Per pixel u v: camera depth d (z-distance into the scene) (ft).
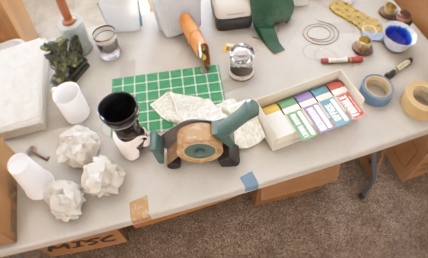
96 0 8.276
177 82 3.578
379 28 3.909
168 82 3.582
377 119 3.276
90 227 2.816
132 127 2.848
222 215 5.385
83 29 3.631
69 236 2.798
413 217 5.204
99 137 3.275
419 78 3.532
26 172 2.678
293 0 4.095
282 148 3.148
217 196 2.956
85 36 3.700
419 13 4.100
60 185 2.780
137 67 3.723
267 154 3.122
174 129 2.863
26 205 2.925
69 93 3.347
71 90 3.322
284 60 3.703
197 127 2.752
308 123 3.027
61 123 3.377
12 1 6.368
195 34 3.498
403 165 5.339
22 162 2.717
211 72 3.632
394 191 5.442
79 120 3.340
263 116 3.025
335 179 4.852
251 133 3.163
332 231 5.160
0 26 6.169
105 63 3.776
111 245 5.170
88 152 2.999
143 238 5.209
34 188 2.832
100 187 2.709
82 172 3.086
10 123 3.262
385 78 3.389
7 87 3.515
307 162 3.066
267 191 4.673
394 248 4.964
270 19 3.885
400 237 5.040
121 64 3.757
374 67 3.624
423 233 5.042
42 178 2.865
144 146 3.078
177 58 3.768
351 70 3.608
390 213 5.253
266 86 3.525
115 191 2.807
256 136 3.149
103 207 2.906
